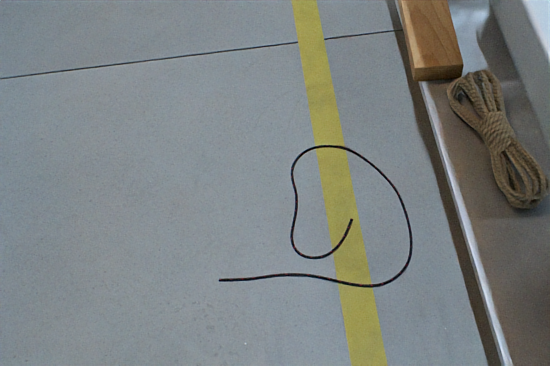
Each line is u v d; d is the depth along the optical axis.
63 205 1.067
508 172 0.933
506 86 1.029
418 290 1.028
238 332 0.968
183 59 1.269
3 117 1.159
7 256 1.009
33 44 1.262
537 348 0.787
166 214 1.072
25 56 1.243
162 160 1.131
